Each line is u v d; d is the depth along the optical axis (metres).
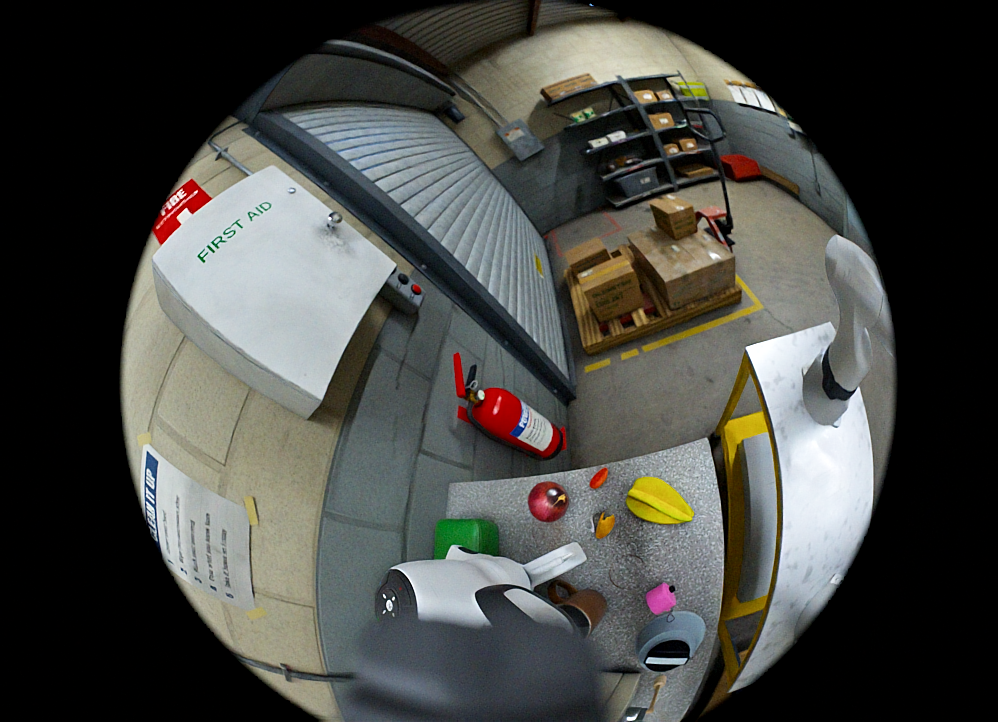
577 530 0.362
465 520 0.425
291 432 0.319
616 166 1.878
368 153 0.548
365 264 0.396
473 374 0.666
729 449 0.691
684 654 0.095
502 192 2.036
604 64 0.706
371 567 0.341
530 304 1.413
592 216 2.590
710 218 0.964
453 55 0.653
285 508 0.257
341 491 0.366
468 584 0.155
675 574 0.224
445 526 0.441
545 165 2.208
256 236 0.187
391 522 0.428
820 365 0.181
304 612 0.169
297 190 0.247
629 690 0.087
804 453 0.206
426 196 0.818
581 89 1.015
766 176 0.831
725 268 0.922
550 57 0.759
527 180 2.412
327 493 0.341
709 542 0.219
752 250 1.036
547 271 2.189
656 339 1.372
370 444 0.460
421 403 0.619
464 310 0.910
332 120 0.357
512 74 1.056
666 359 1.272
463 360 0.824
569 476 0.426
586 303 1.736
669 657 0.103
